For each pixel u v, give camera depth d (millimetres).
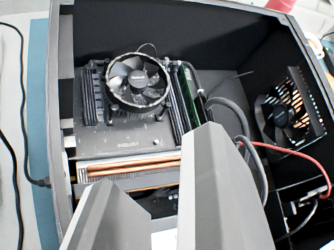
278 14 402
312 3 673
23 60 422
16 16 453
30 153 367
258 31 445
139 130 411
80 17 329
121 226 63
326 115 359
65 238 55
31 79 412
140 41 411
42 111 398
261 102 488
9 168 348
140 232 68
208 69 537
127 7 336
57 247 327
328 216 355
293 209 302
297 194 421
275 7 501
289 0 474
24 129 370
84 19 335
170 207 378
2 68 403
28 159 364
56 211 184
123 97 379
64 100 287
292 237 430
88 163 259
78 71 418
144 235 69
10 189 337
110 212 62
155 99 386
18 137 371
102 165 256
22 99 391
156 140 405
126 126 407
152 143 409
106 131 393
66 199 193
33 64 424
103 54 418
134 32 387
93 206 60
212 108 503
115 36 385
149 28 387
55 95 224
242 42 470
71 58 261
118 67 383
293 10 661
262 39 471
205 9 371
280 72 444
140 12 351
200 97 446
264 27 436
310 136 365
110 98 370
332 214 348
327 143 361
